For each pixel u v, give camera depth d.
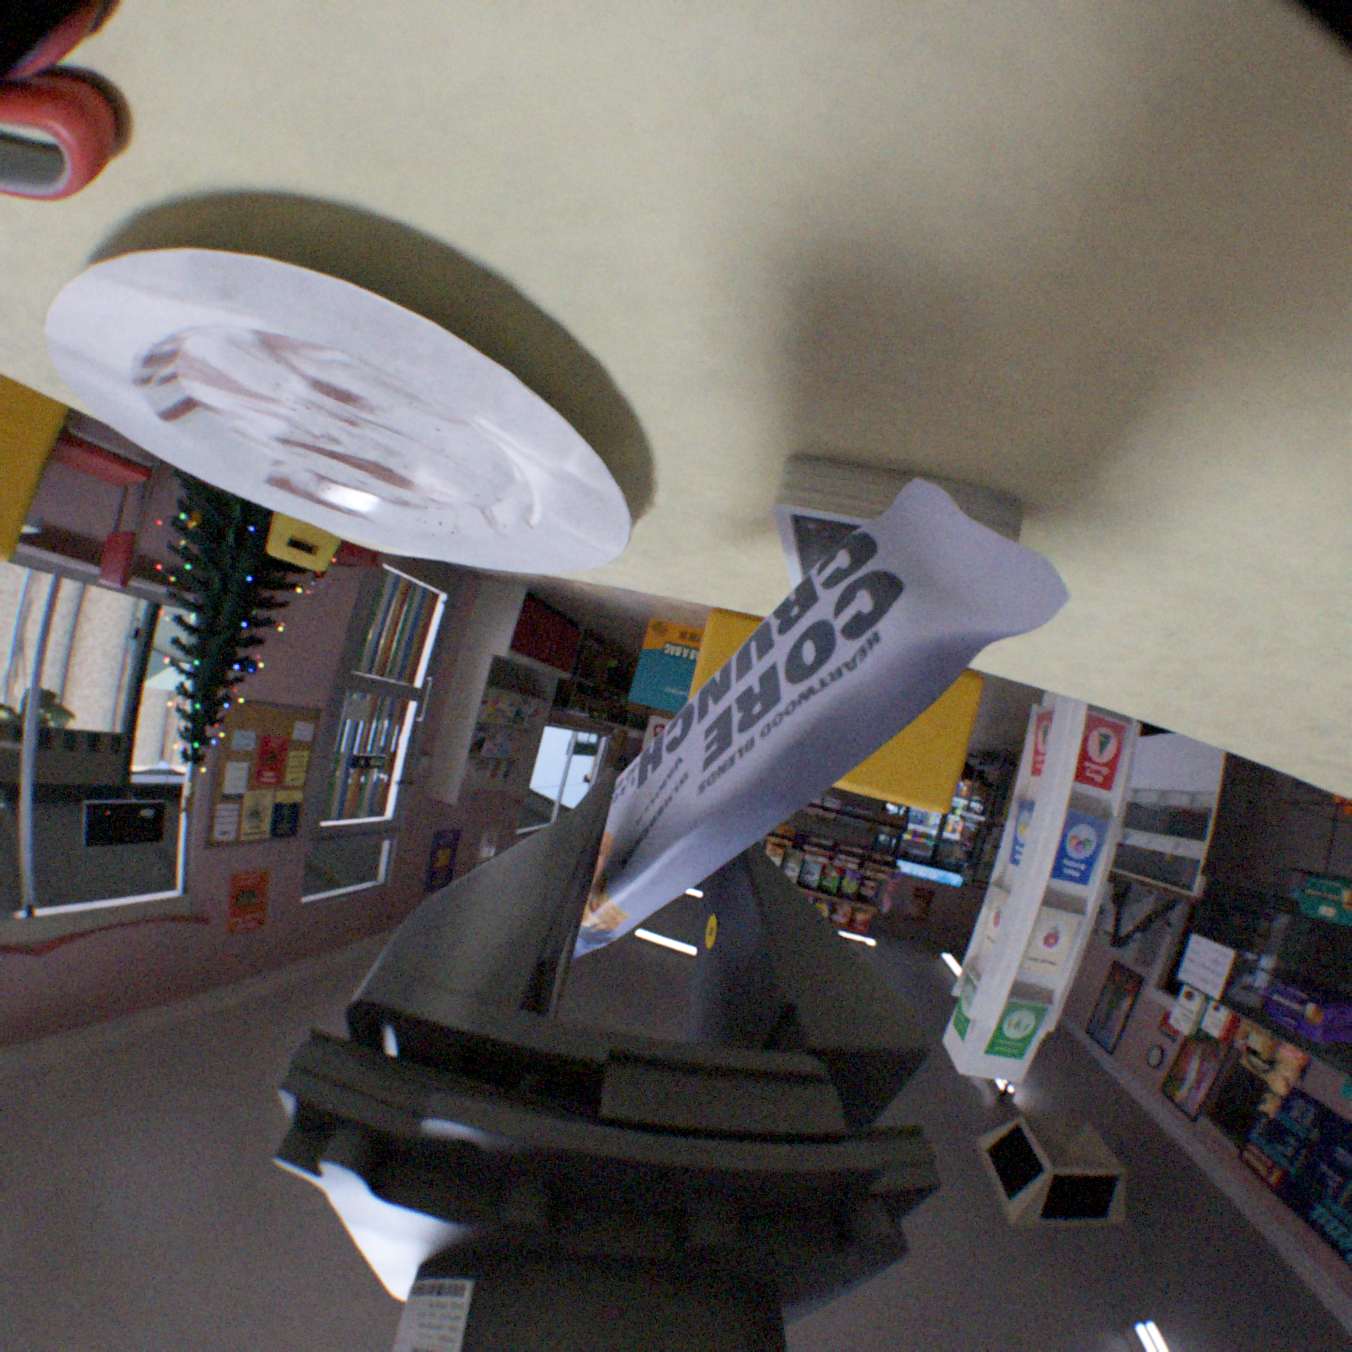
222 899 2.210
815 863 3.513
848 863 3.300
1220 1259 1.106
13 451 0.185
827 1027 0.064
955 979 6.303
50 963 1.134
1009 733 4.435
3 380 0.139
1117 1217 1.754
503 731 4.631
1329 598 0.073
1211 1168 1.958
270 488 0.189
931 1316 1.324
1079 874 1.100
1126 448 0.075
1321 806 1.060
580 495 0.147
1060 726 1.166
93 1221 0.548
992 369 0.073
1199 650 0.139
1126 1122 2.868
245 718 2.234
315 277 0.057
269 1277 0.857
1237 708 0.167
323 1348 0.694
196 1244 0.792
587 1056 0.052
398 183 0.051
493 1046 0.050
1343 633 0.080
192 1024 1.867
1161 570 0.108
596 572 0.291
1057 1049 4.348
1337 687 0.104
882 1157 0.051
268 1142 1.475
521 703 4.680
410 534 0.234
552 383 0.115
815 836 3.324
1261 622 0.102
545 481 0.144
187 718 1.488
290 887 2.728
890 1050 0.062
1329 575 0.067
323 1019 2.517
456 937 0.063
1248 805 1.483
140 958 1.659
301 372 0.107
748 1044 0.077
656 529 0.204
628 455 0.147
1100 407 0.069
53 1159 0.618
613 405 0.121
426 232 0.064
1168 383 0.055
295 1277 0.920
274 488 0.189
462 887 0.072
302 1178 1.392
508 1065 0.054
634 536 0.219
